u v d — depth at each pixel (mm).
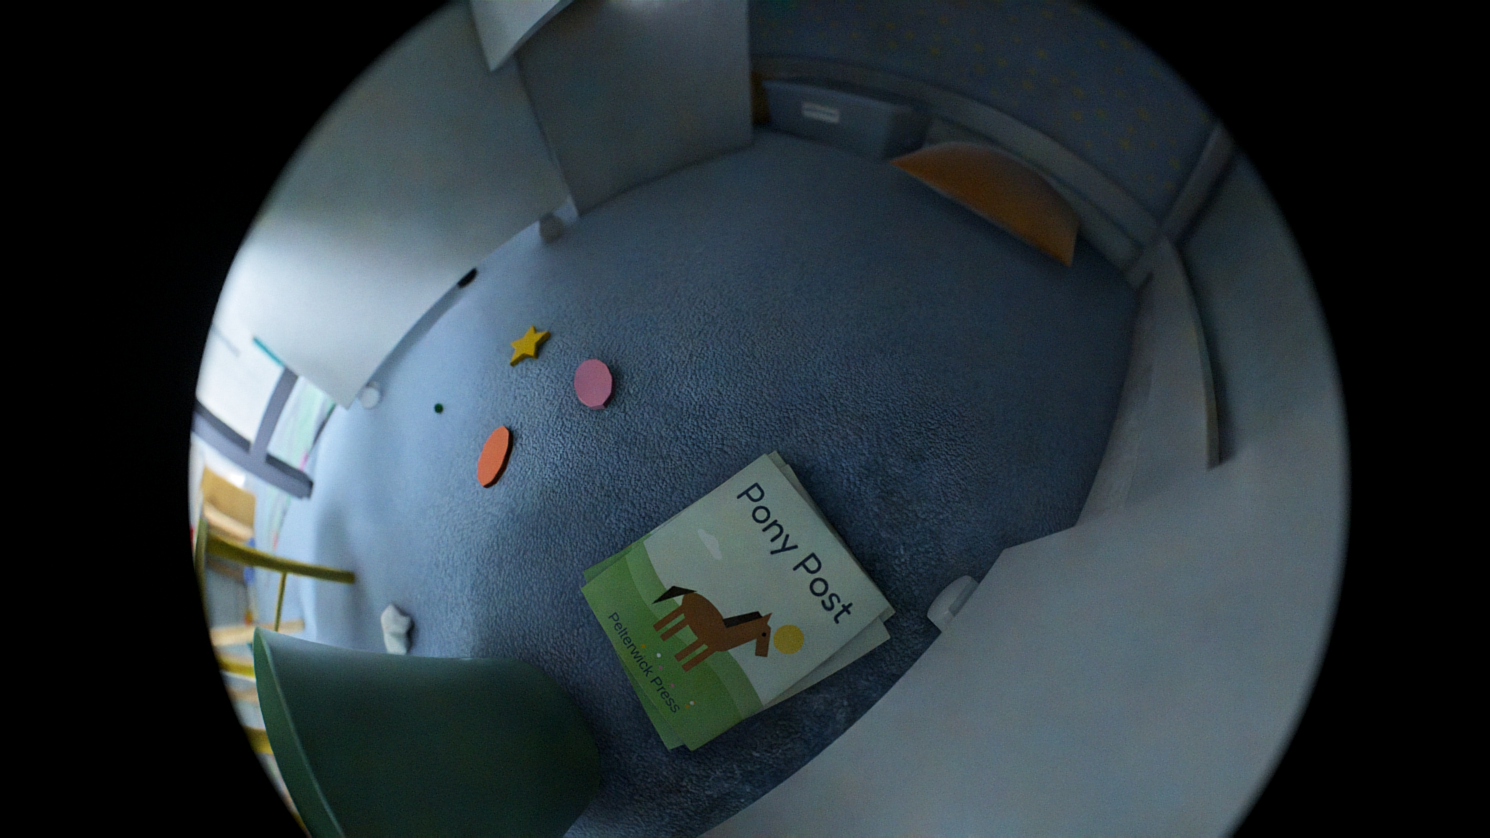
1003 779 68
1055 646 101
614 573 262
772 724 236
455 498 298
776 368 338
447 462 313
